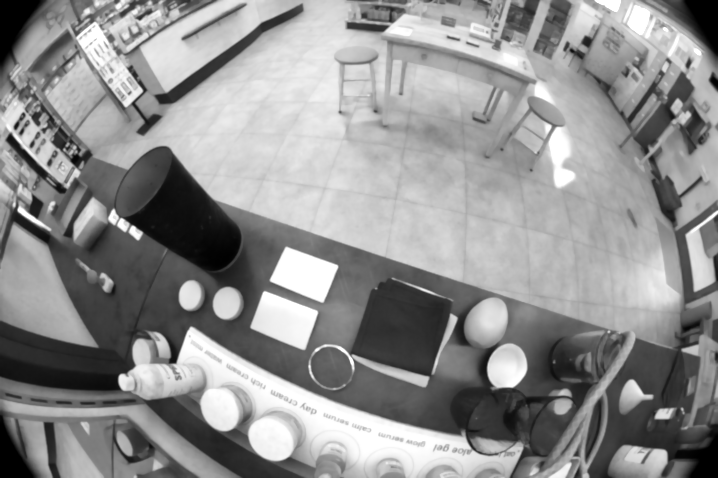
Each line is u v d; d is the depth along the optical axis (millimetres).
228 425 222
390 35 1026
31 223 301
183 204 232
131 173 214
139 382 164
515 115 1854
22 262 181
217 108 1963
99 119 2516
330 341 323
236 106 1942
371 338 312
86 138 2309
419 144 1653
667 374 211
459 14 3368
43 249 343
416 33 1052
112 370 233
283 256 365
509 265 1285
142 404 252
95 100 2828
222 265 352
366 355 295
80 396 137
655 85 1151
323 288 345
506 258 1303
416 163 1579
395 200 1463
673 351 231
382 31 2614
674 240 1301
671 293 1069
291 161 1608
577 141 1774
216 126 1837
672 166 1348
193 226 259
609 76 2265
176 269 365
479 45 1029
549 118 1178
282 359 312
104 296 339
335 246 379
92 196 461
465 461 233
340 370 306
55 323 202
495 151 1641
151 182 250
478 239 1354
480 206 1443
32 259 241
